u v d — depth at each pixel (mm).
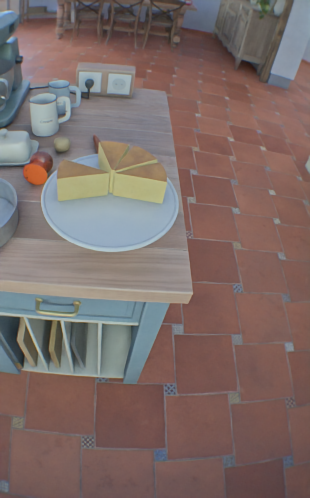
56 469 1141
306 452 1293
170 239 767
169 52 4210
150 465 1215
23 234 715
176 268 720
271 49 3605
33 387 1351
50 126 930
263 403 1448
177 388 1455
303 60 5633
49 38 4185
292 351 1644
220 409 1412
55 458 1171
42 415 1280
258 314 1760
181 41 4735
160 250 744
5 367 1211
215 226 2116
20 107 1052
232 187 2395
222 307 1757
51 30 4508
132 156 677
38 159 793
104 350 1403
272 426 1376
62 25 3994
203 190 2316
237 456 1273
